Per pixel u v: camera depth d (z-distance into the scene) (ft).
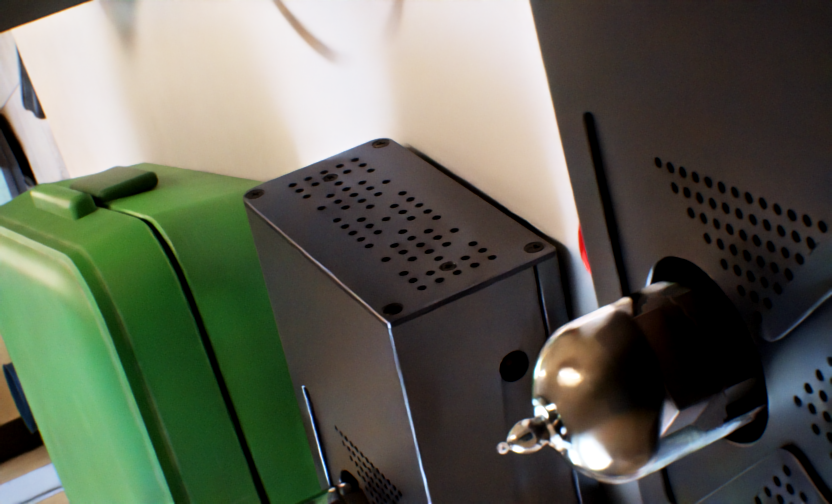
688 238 0.749
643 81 0.732
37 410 2.186
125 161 2.385
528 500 1.267
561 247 1.222
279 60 1.624
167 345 1.643
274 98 1.682
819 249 0.660
